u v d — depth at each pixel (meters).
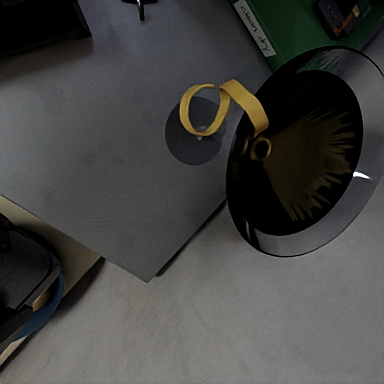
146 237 0.308
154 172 0.285
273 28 0.279
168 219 0.311
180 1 0.240
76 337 0.400
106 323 0.370
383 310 0.172
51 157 0.243
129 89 0.248
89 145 0.252
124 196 0.282
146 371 0.270
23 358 0.475
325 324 0.188
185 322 0.276
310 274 0.218
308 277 0.218
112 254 0.299
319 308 0.197
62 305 0.503
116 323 0.354
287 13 0.279
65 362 0.378
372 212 0.215
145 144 0.272
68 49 0.220
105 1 0.219
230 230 0.318
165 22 0.241
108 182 0.270
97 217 0.278
